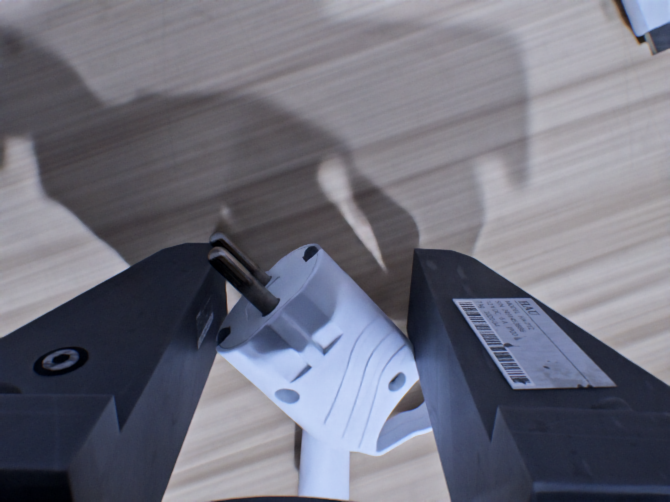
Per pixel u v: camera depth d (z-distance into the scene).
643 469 0.057
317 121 0.146
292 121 0.146
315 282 0.113
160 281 0.113
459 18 0.146
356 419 0.126
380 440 0.140
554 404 0.078
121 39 0.146
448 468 0.092
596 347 0.093
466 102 0.146
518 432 0.062
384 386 0.124
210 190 0.147
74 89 0.146
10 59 0.146
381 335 0.122
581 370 0.086
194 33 0.146
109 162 0.147
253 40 0.146
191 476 0.149
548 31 0.146
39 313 0.147
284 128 0.146
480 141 0.147
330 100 0.146
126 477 0.072
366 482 0.149
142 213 0.147
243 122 0.146
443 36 0.146
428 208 0.147
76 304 0.103
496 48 0.146
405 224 0.147
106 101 0.146
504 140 0.147
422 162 0.147
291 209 0.147
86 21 0.146
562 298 0.148
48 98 0.146
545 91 0.146
